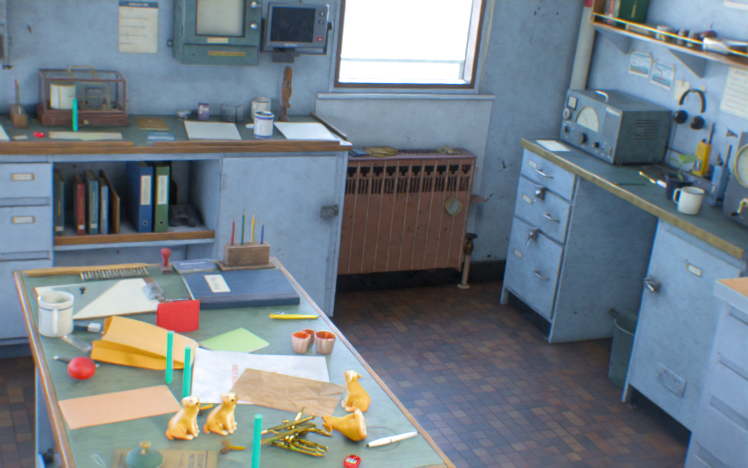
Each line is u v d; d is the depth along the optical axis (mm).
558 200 4696
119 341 2420
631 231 4789
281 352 2565
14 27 4175
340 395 2385
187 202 4704
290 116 4732
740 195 3934
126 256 4683
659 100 4781
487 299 5271
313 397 2362
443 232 5136
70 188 4476
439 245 5155
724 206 4012
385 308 5037
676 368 4025
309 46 4509
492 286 5445
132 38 4362
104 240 4147
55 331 2482
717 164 4452
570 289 4771
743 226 3937
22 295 2737
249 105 4667
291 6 4402
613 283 4859
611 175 4456
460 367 4515
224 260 3052
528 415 4171
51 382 2323
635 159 4654
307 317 2767
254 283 2902
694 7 4549
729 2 4355
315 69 4729
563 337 4859
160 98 4500
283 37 4445
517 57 5120
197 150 4119
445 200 5074
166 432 2156
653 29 4447
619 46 4946
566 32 5179
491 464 3798
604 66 5142
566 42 5199
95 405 2242
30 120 4215
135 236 4192
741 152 3903
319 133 4451
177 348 2464
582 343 4879
